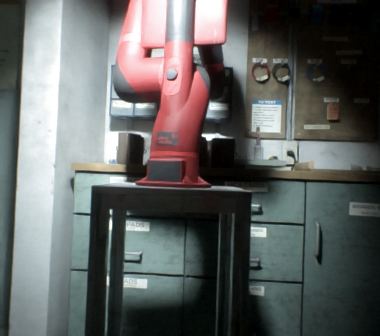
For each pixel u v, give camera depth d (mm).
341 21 2057
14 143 2297
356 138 2128
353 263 1608
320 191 1626
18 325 1598
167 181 1071
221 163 1825
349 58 2143
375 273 1601
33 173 1611
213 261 1651
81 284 1691
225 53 2219
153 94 1217
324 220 1622
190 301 1654
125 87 1228
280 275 1629
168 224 1670
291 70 2172
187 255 1660
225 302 1280
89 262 958
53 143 1609
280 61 2170
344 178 1605
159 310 1662
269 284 1631
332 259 1615
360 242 1608
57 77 1616
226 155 1825
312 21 2069
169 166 1072
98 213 969
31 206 1608
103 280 958
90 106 2001
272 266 1632
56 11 1624
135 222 1680
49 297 1605
